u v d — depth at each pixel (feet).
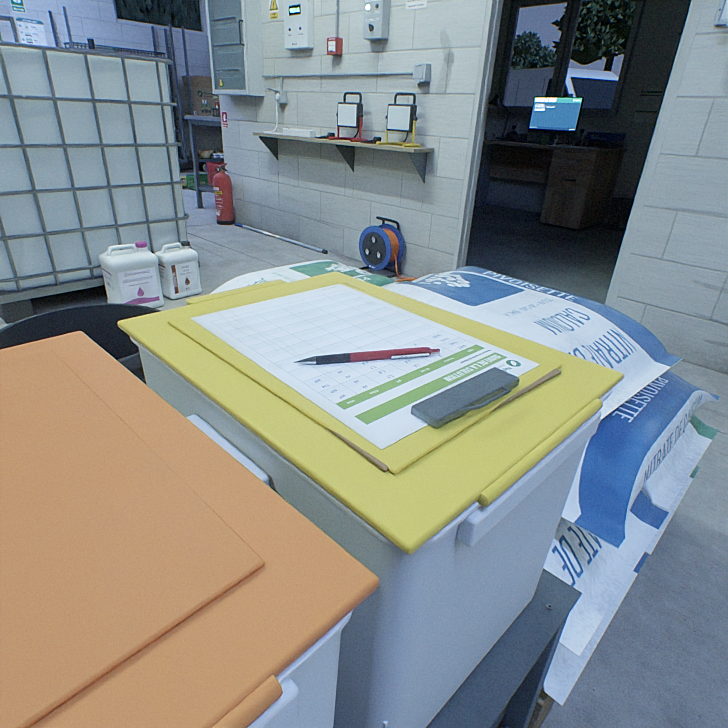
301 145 11.677
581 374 1.507
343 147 10.303
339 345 1.580
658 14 14.442
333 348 1.558
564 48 16.522
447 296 3.191
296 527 0.904
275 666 0.679
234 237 12.985
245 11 11.031
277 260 11.195
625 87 15.558
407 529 0.912
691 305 7.011
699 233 6.688
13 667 0.648
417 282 3.610
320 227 12.081
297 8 10.227
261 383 1.352
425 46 8.685
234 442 1.362
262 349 1.529
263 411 1.245
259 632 0.720
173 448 1.095
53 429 1.117
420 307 1.972
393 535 0.902
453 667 1.478
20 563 0.793
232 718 0.621
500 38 17.781
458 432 1.187
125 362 3.221
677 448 3.504
